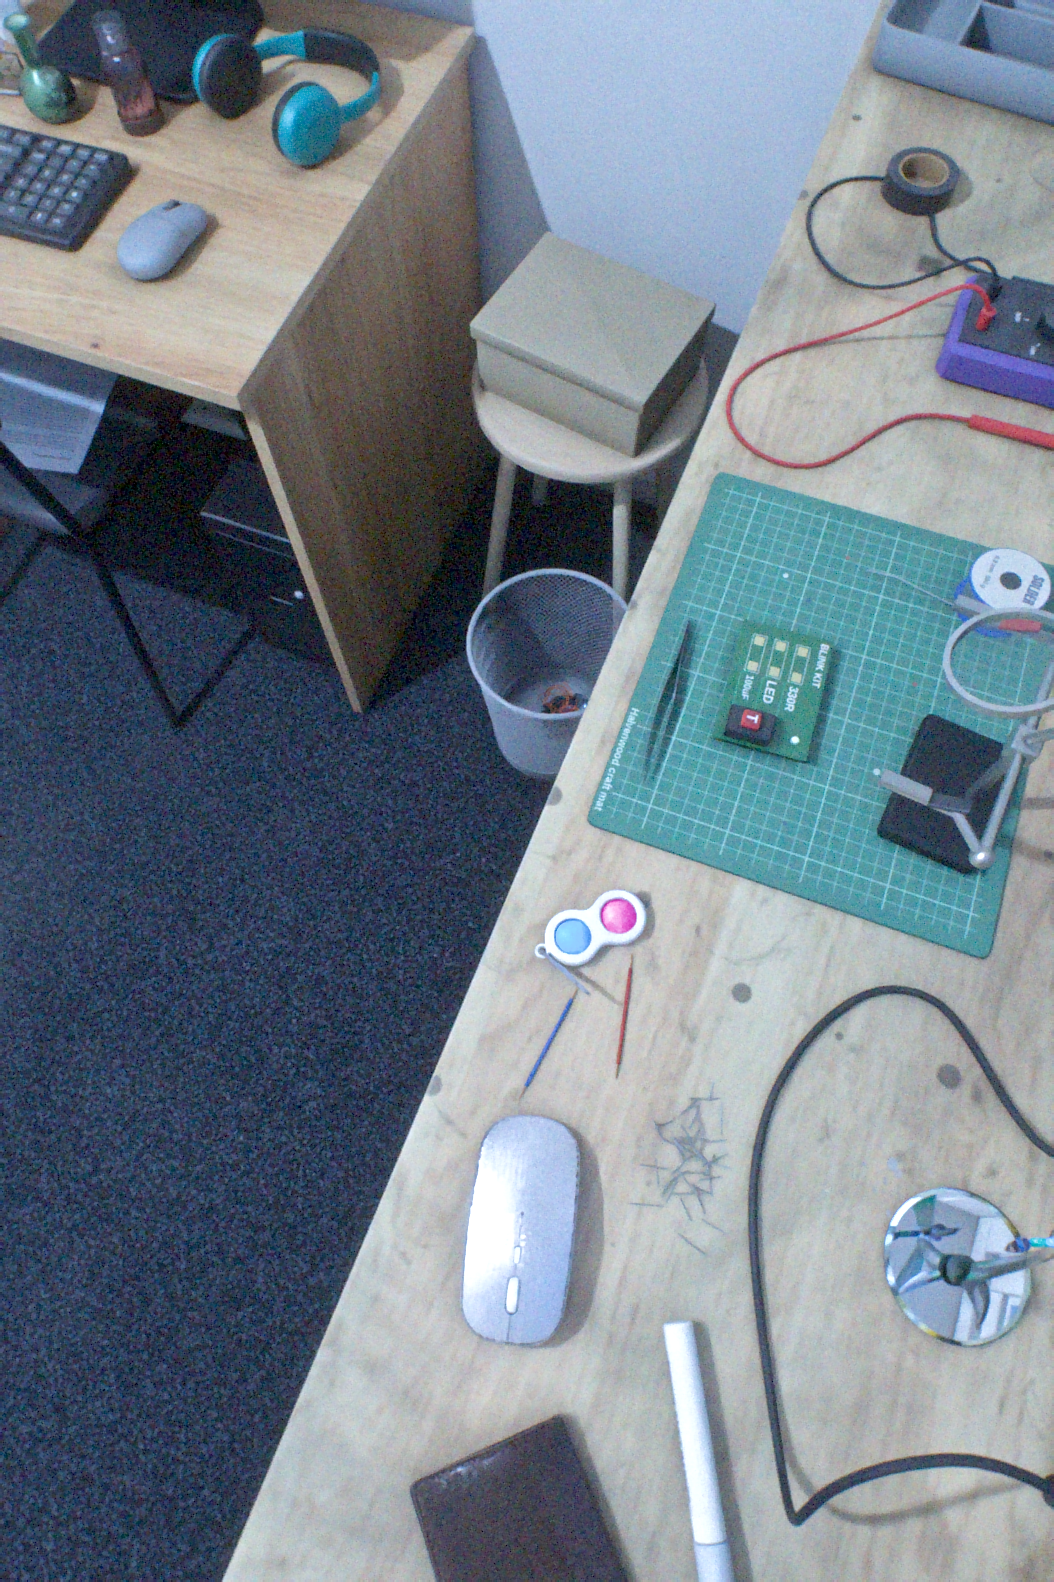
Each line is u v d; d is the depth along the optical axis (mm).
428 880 1559
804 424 746
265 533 1375
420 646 1718
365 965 1510
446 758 1637
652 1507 493
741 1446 502
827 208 831
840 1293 527
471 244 1424
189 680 1701
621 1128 560
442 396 1518
